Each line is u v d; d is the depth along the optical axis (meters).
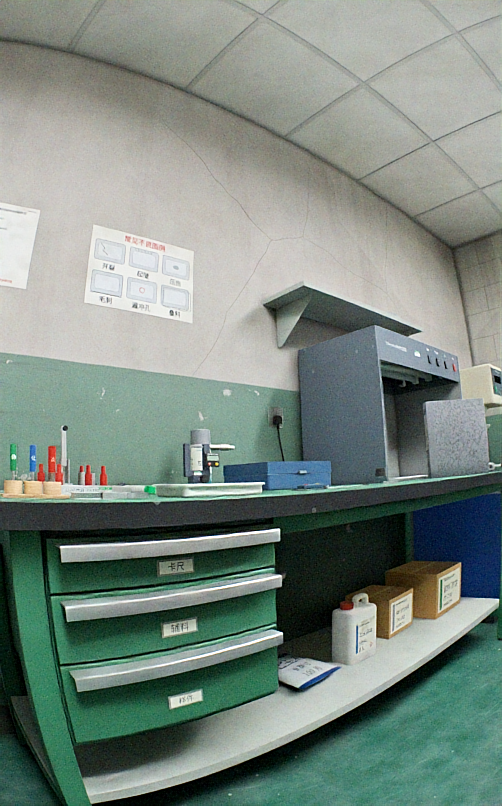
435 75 1.614
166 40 1.441
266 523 0.868
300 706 1.010
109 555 0.619
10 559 0.555
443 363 1.944
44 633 0.556
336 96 1.850
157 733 0.852
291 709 0.995
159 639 0.674
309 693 1.089
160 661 0.646
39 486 0.682
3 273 1.201
